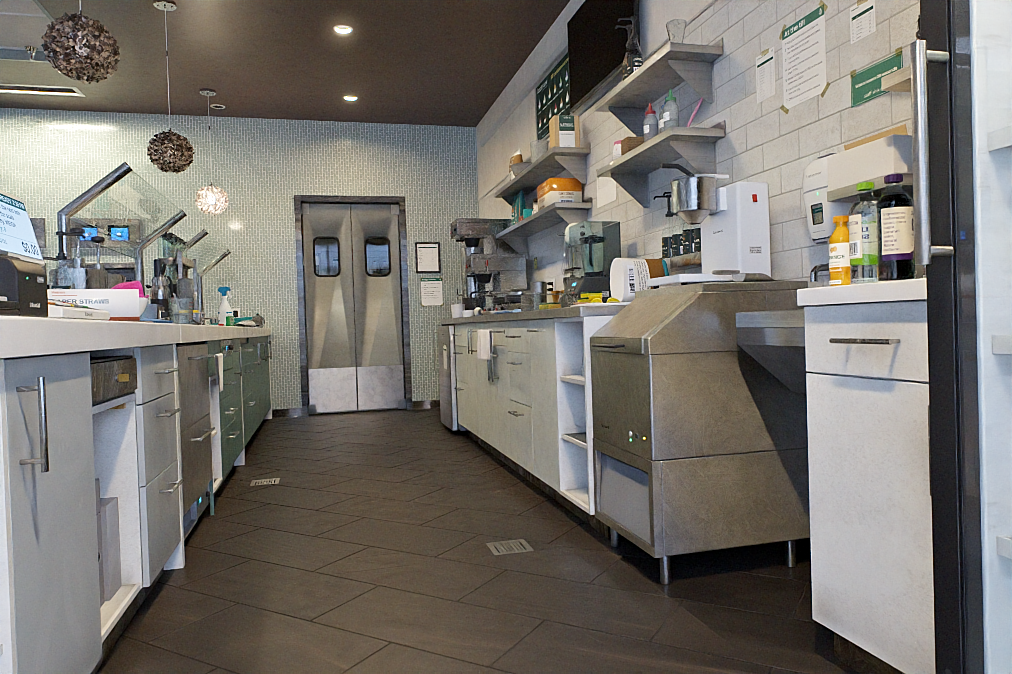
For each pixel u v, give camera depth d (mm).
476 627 1948
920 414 1366
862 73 2110
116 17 4522
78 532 1498
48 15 4454
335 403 7013
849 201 2068
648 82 3131
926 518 1361
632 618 1974
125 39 4861
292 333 6843
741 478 2246
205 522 3128
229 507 3384
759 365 2260
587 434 2681
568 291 3737
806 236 2386
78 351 1481
